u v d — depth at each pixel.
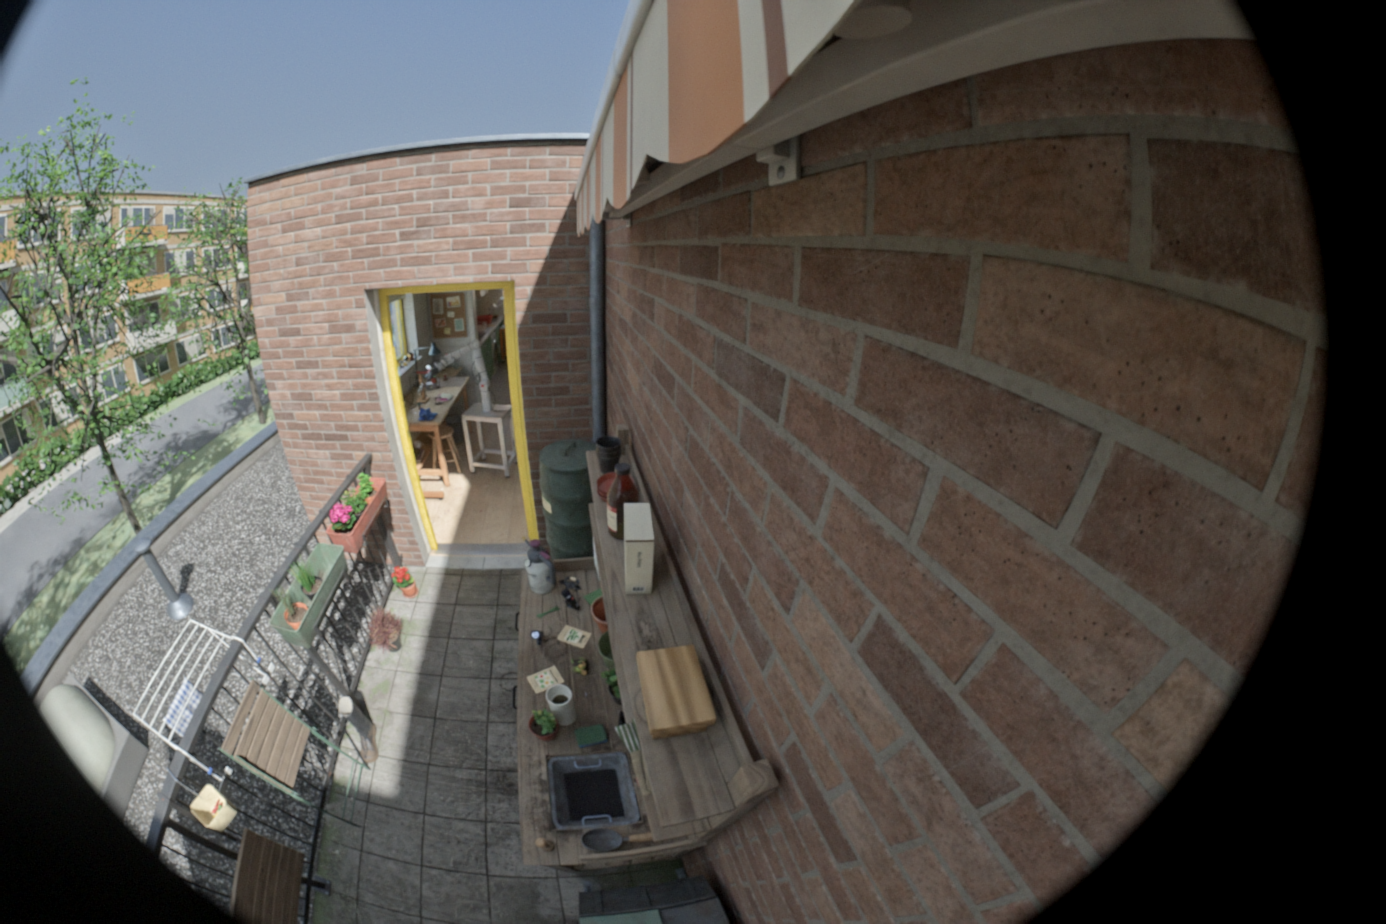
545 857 0.423
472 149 1.954
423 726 1.283
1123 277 0.087
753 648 0.480
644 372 1.254
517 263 2.165
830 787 0.229
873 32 0.125
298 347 2.003
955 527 0.196
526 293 2.216
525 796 0.623
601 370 2.320
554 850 0.451
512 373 2.632
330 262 1.936
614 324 1.925
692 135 0.164
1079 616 0.084
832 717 0.272
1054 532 0.120
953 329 0.211
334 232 1.897
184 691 0.358
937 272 0.221
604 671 1.026
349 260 1.961
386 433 2.261
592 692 1.043
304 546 1.325
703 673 0.599
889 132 0.241
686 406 0.826
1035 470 0.141
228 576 1.755
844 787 0.210
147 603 1.002
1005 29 0.082
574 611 1.425
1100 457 0.100
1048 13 0.056
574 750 0.810
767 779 0.310
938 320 0.224
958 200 0.193
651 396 1.169
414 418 3.495
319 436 2.161
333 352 2.063
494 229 2.094
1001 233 0.164
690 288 0.772
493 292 8.289
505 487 3.751
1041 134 0.120
